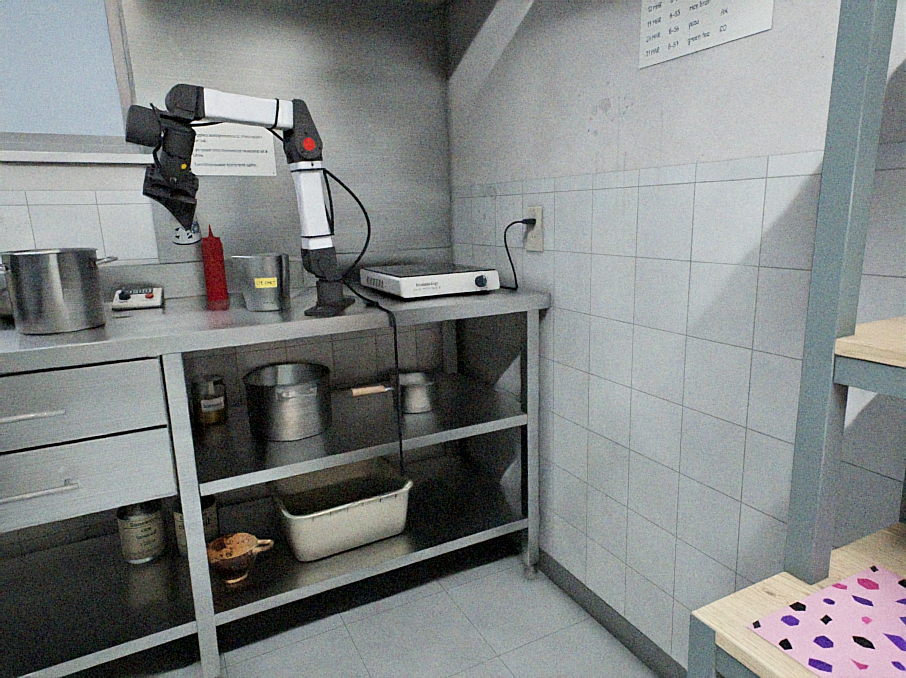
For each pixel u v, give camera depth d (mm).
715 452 1199
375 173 1947
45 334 1245
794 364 1028
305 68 1795
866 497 952
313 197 1382
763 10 1004
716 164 1116
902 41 838
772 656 615
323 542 1577
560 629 1593
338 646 1556
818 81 941
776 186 1018
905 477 847
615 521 1501
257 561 1587
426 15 1934
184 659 1532
